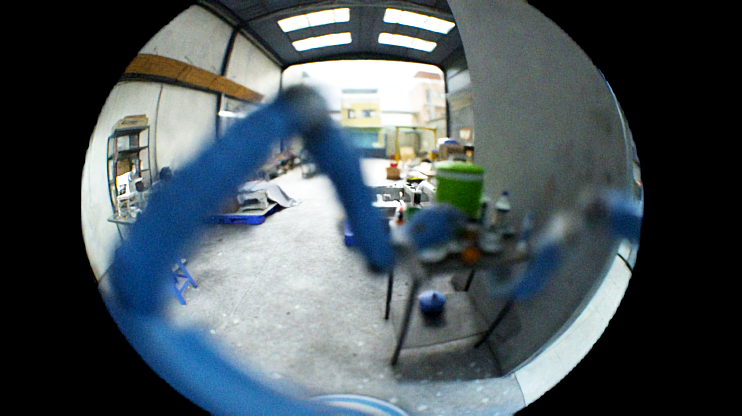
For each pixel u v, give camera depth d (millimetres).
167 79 1713
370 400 457
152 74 1178
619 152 156
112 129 797
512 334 624
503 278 393
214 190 167
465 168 682
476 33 686
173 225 135
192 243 167
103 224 878
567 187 462
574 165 410
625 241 75
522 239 613
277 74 7385
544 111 499
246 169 186
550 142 519
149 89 1392
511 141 783
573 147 396
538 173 627
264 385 87
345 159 280
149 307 100
